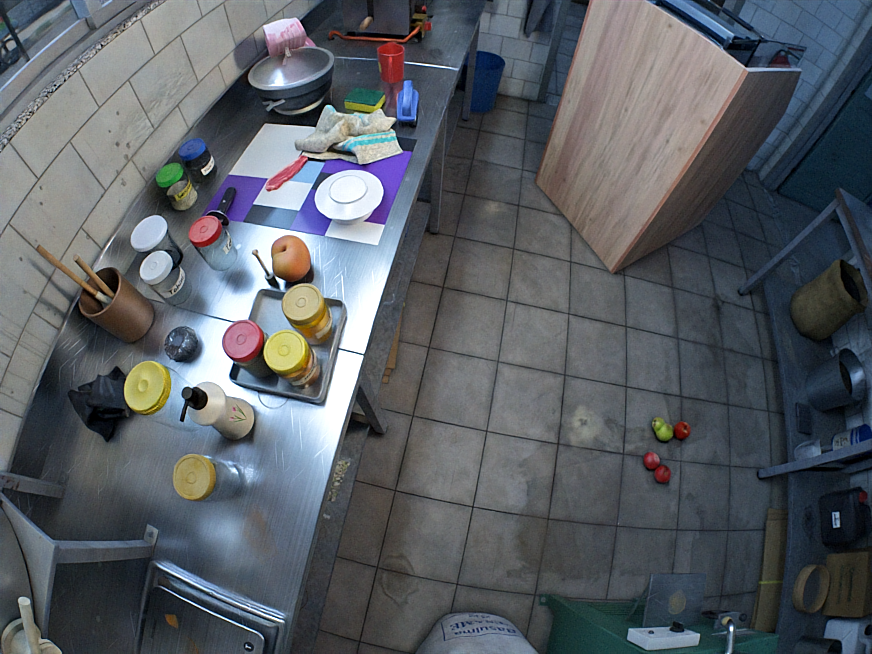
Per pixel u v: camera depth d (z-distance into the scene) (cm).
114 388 58.7
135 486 54.5
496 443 146.8
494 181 210.7
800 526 108.6
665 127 120.4
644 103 123.4
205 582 48.7
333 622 112.8
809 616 88.0
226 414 53.8
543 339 167.9
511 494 137.8
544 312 174.0
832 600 84.8
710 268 192.2
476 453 144.8
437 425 149.3
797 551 103.6
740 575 117.9
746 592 113.7
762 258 199.1
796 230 215.5
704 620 77.4
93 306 60.4
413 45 121.7
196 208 83.4
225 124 97.6
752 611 108.8
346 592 118.5
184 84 77.4
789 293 163.4
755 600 111.0
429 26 119.2
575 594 119.7
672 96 111.1
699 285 185.8
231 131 97.1
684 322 174.8
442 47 121.6
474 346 165.2
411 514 133.3
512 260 186.8
